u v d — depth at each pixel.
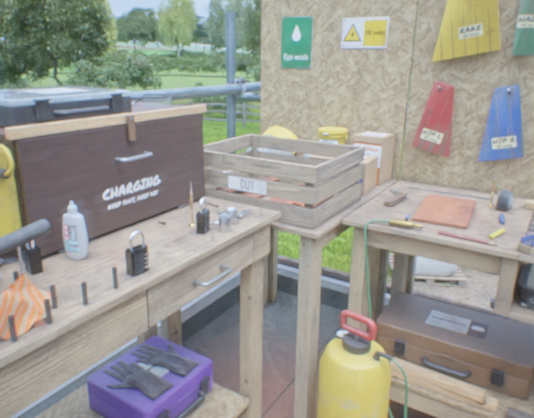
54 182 1.136
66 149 1.149
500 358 1.622
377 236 1.606
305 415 1.709
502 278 1.412
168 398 1.483
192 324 2.277
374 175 1.959
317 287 1.609
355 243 1.649
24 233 0.963
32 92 1.230
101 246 1.235
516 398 1.629
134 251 1.060
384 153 2.003
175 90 2.076
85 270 1.102
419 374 1.666
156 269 1.110
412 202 1.810
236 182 1.623
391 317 1.848
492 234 1.474
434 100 1.935
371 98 2.102
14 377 0.836
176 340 2.035
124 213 1.335
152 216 1.456
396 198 1.790
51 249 1.160
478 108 1.896
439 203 1.724
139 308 1.068
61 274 1.081
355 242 1.648
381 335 1.824
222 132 23.664
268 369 2.142
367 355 1.509
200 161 1.576
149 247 1.232
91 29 40.637
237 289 2.567
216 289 2.513
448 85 1.896
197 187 1.585
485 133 1.867
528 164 1.854
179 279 1.167
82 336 0.947
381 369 1.489
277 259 2.651
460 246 1.439
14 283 0.984
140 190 1.371
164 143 1.421
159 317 1.129
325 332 2.428
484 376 1.663
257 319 1.585
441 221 1.574
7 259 1.148
